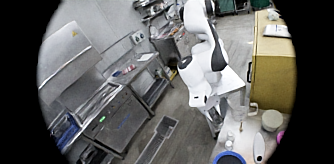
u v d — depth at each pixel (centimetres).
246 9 442.2
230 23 391.9
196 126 167.1
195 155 137.4
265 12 88.3
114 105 150.1
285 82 54.4
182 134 166.2
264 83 63.2
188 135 161.5
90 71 179.5
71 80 110.8
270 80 59.6
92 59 125.6
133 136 196.9
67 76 107.6
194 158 135.2
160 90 226.6
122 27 220.0
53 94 98.2
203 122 167.3
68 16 148.4
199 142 148.0
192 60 41.6
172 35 244.0
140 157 163.0
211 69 46.0
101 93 192.9
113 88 188.9
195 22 52.0
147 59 197.2
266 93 66.8
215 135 138.4
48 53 91.7
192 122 174.5
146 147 172.0
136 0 221.8
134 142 186.6
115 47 213.9
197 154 137.4
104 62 201.1
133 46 243.7
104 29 194.2
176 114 197.4
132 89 172.2
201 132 157.3
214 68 44.7
